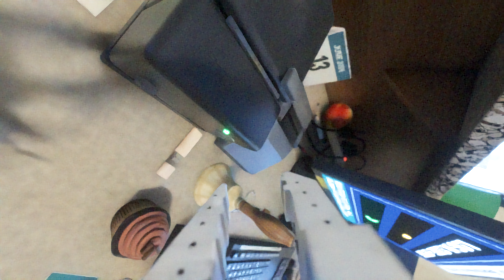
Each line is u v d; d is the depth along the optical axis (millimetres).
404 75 389
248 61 148
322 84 551
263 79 166
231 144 282
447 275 921
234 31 129
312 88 511
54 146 171
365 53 412
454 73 344
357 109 587
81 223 202
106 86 187
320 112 594
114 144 205
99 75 181
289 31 166
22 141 156
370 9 334
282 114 280
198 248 62
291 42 172
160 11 120
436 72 360
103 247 225
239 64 142
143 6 171
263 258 522
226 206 92
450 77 344
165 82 121
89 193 200
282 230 230
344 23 379
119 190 221
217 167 316
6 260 168
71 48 163
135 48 111
